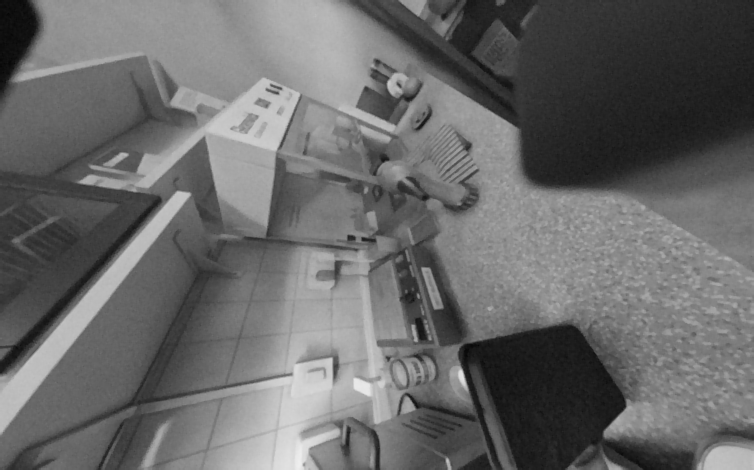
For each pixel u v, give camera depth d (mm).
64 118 486
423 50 774
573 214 240
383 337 412
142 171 510
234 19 646
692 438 150
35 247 288
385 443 249
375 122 733
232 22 651
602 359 196
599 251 214
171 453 303
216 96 829
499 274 302
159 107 727
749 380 137
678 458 153
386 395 465
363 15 672
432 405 356
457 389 214
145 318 297
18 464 162
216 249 531
